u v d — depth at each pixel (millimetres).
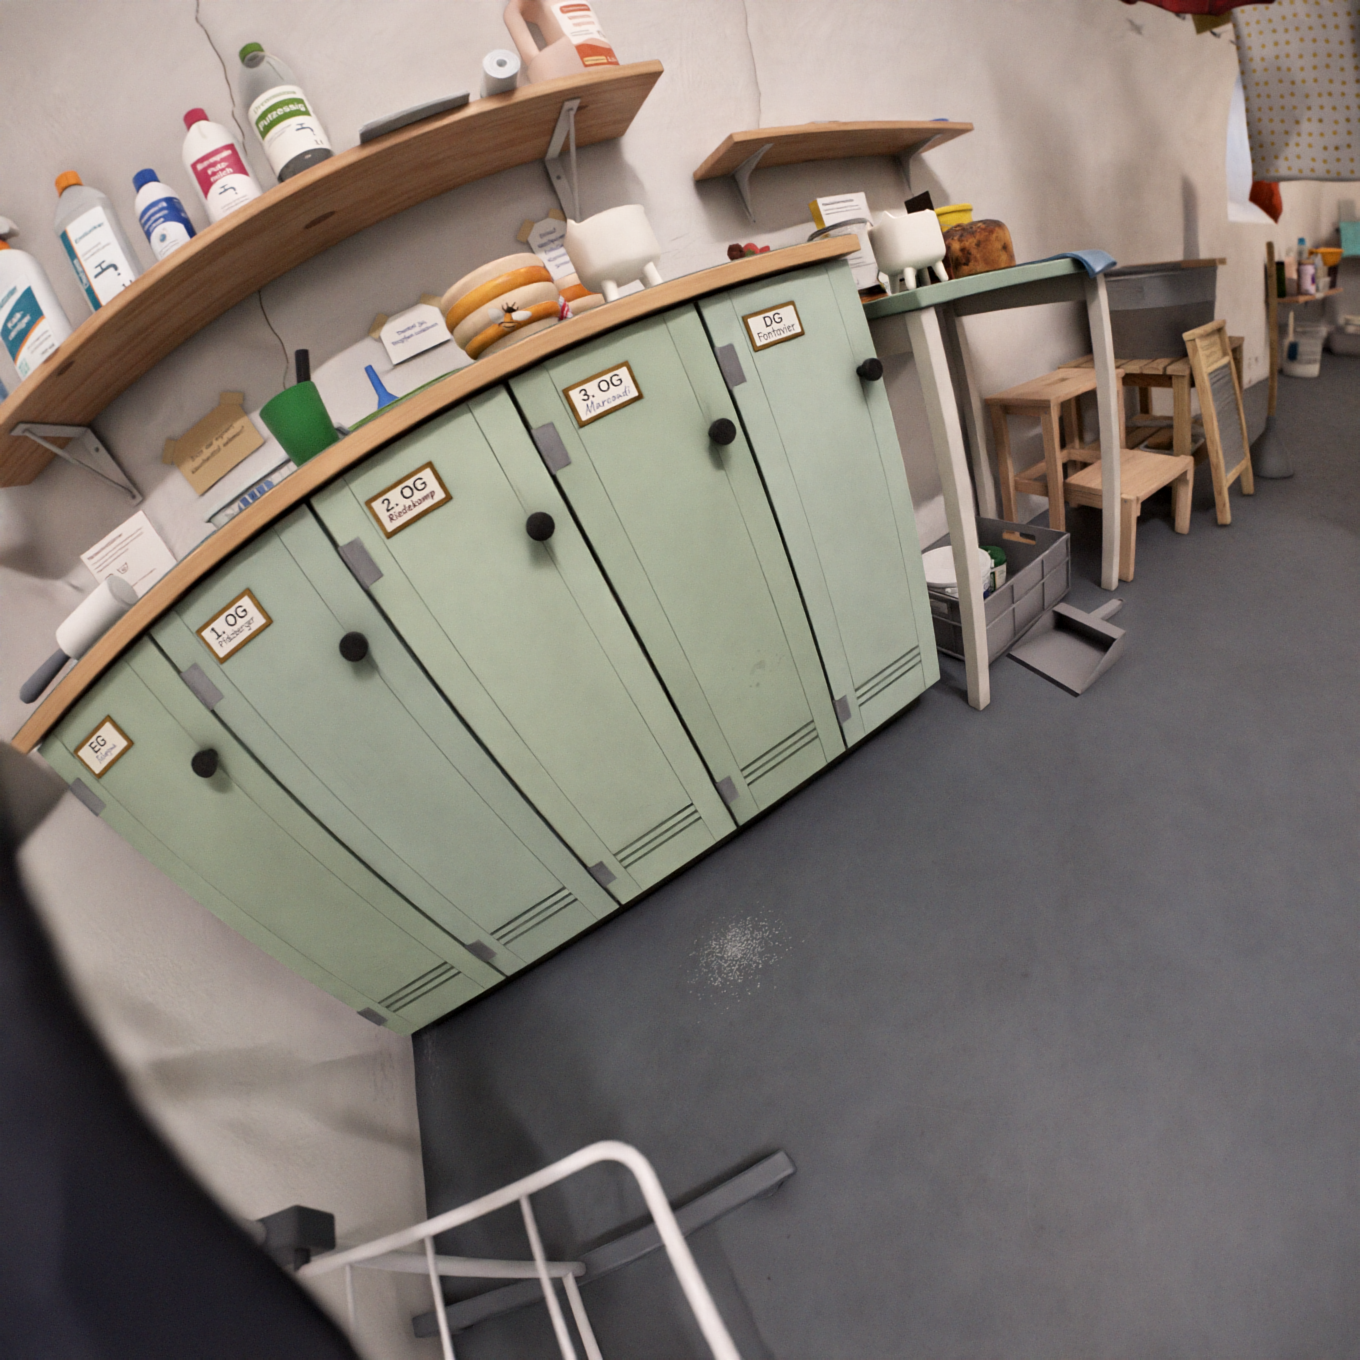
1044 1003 556
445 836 673
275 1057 559
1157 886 586
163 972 462
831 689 866
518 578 580
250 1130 439
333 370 632
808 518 710
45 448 392
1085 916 613
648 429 569
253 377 571
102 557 476
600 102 472
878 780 972
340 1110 603
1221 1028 413
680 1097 653
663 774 788
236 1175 375
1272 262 755
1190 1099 380
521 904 776
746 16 498
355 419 688
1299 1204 227
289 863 582
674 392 561
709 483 629
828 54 592
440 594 548
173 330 429
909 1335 328
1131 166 992
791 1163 476
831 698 887
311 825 578
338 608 502
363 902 654
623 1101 674
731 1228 489
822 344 604
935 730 1006
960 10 546
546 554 583
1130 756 757
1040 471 1320
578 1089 710
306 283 536
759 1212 495
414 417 444
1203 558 1014
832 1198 482
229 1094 447
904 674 932
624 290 772
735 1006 739
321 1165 498
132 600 408
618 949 903
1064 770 804
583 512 580
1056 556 1062
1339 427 1146
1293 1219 221
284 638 485
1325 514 897
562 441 535
